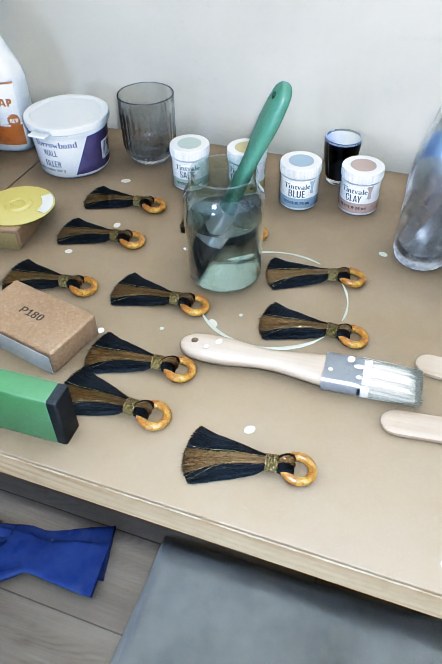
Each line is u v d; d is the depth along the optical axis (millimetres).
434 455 487
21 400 474
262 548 451
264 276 656
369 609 1137
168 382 548
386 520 446
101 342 582
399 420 506
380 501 458
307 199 738
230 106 860
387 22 722
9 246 698
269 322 597
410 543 433
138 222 735
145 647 1094
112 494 477
